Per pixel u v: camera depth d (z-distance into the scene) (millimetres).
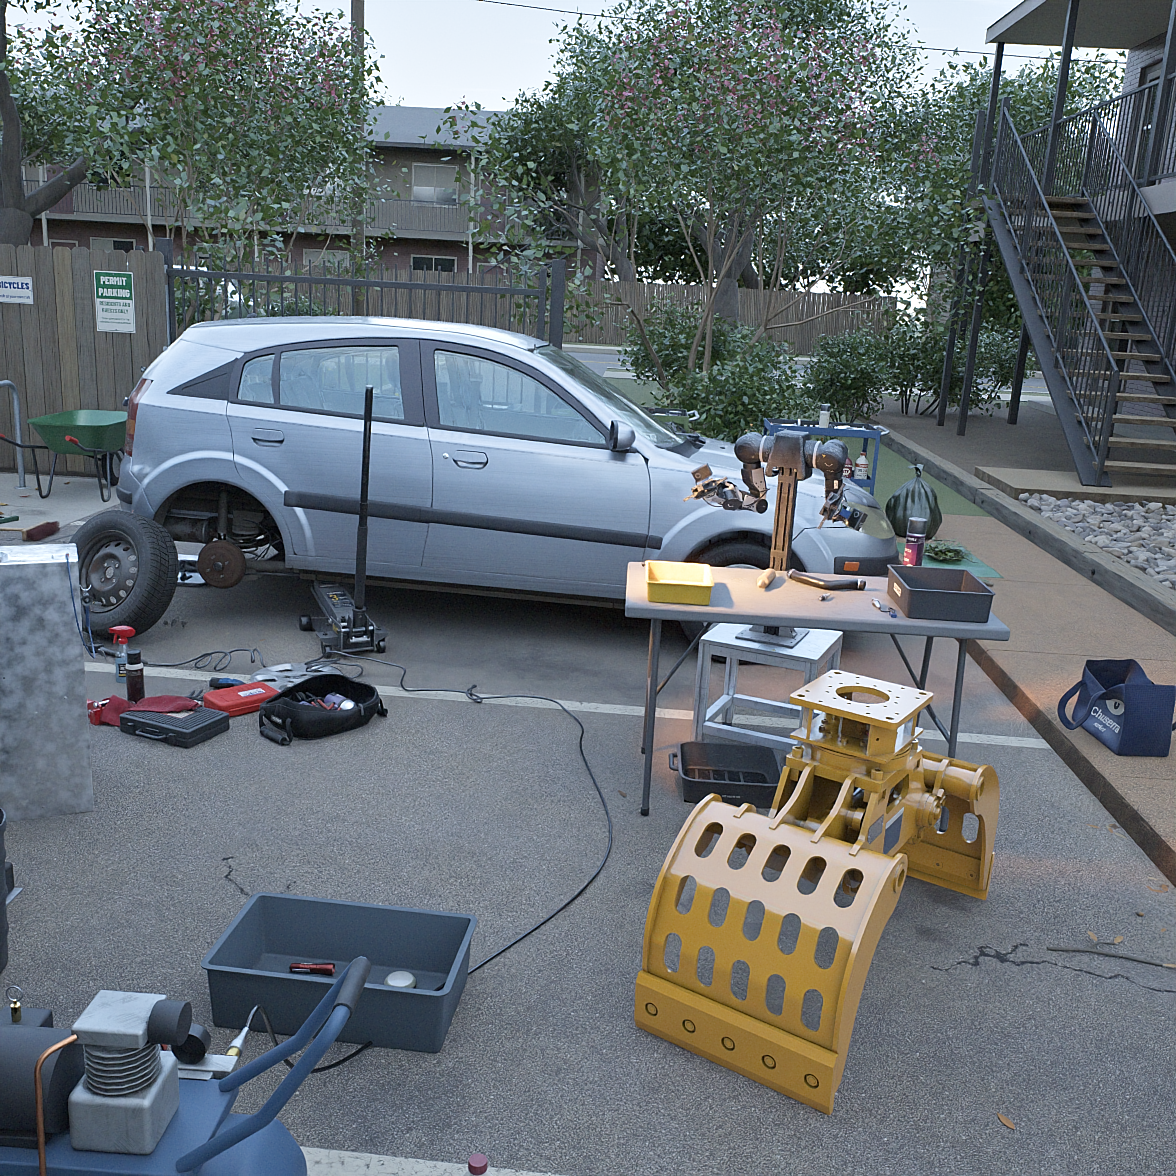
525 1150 2353
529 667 5312
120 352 9066
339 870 3415
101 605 5286
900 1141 2437
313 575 5596
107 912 3129
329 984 2589
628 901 3331
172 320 9152
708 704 4961
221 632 5574
